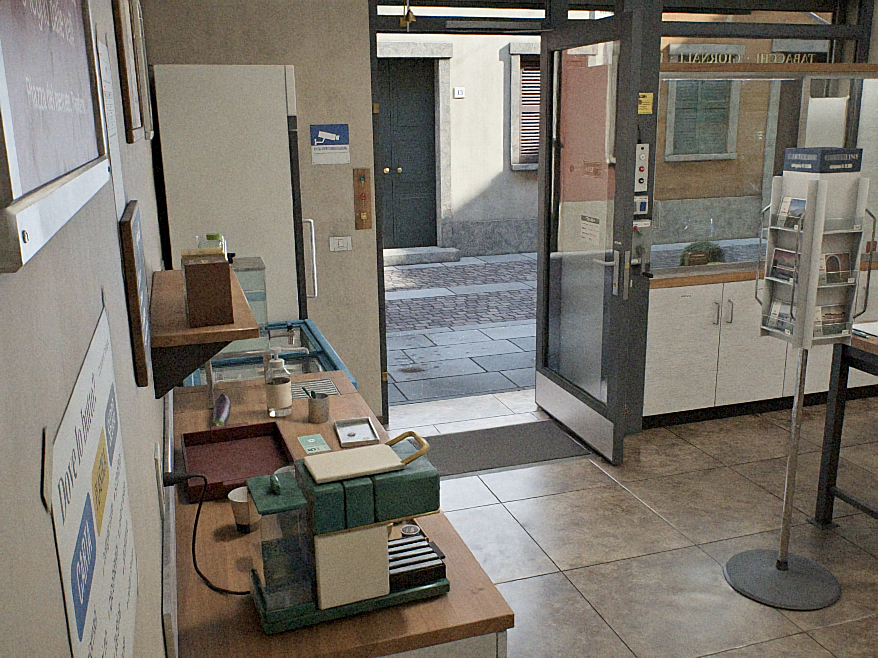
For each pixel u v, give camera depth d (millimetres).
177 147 3460
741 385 4788
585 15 10317
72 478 486
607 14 10381
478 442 4530
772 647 2762
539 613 2971
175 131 3443
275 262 3698
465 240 10503
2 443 325
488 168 10396
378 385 4653
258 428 2189
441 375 5729
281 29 4056
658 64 4152
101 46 1066
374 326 4563
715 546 3411
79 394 550
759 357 4780
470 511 3747
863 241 5410
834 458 3488
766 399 4907
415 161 10236
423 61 9992
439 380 5623
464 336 6740
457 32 4483
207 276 1603
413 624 1380
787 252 2828
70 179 512
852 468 4136
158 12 3873
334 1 4102
